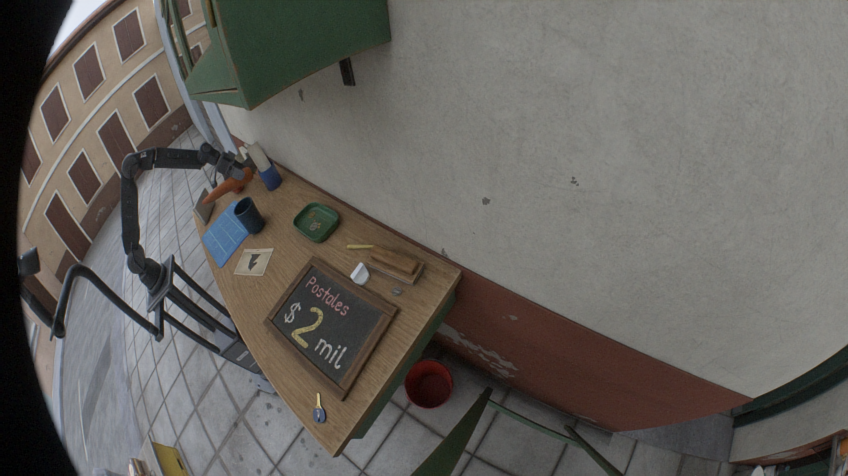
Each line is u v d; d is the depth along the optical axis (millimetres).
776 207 134
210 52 147
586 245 346
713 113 145
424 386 1170
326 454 902
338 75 379
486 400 793
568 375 686
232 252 621
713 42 107
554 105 245
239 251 627
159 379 852
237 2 102
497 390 1155
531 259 436
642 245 288
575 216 326
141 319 323
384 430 1020
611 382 575
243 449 797
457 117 324
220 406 922
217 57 143
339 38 217
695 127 166
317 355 446
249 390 1043
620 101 201
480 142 333
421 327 503
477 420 503
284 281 566
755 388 261
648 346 405
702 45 116
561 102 238
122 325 978
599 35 170
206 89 249
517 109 272
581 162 271
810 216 97
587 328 475
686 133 176
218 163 624
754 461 414
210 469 617
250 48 139
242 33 124
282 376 416
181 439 648
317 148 606
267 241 651
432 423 1054
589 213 310
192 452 630
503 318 641
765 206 145
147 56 2428
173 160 469
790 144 93
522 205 367
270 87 177
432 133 367
